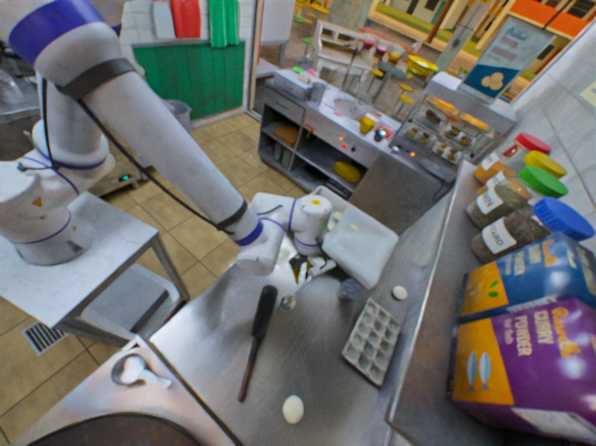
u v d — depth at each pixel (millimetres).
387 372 734
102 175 736
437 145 1701
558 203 355
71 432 510
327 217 591
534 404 185
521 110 1351
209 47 2207
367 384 709
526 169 417
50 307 619
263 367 668
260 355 685
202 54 2195
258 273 548
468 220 505
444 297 355
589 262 253
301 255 709
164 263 1002
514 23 1052
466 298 346
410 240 1585
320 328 779
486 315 299
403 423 239
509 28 1070
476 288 342
